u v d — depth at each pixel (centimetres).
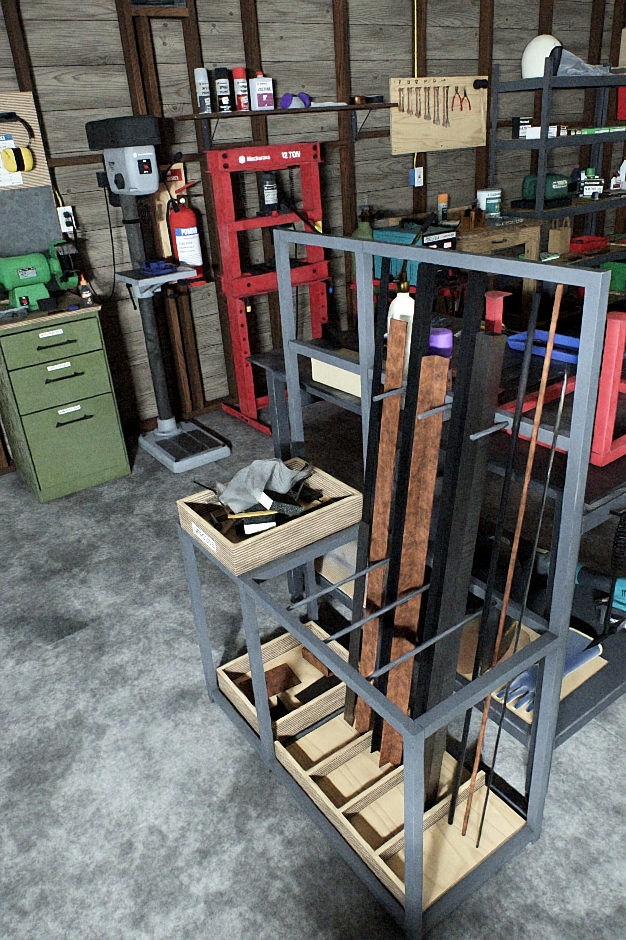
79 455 326.4
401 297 152.5
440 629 143.2
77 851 163.1
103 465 335.3
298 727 184.9
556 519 131.6
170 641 230.0
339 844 155.8
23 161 305.1
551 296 548.9
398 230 380.1
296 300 412.6
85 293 305.0
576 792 168.4
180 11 331.9
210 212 378.5
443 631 134.6
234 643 227.0
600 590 204.8
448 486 135.3
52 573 271.3
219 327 411.9
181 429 381.1
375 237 391.1
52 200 325.7
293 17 374.8
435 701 148.8
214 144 364.2
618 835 157.4
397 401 146.2
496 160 498.3
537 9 473.9
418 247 128.9
